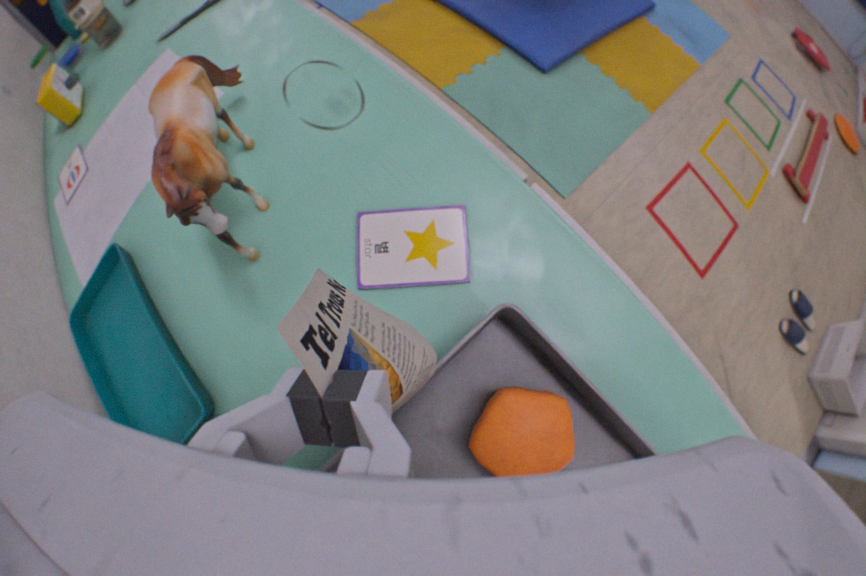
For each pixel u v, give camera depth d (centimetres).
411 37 121.6
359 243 27.7
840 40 159.5
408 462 6.1
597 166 113.3
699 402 26.5
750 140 123.4
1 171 17.4
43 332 19.5
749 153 121.7
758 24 148.8
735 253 111.4
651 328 27.6
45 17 72.0
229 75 25.9
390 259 27.5
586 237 31.4
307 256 27.5
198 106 18.1
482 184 29.3
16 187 20.6
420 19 124.0
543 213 29.1
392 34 121.7
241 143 29.3
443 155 29.7
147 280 26.3
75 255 26.1
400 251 27.7
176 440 23.2
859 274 115.3
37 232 23.8
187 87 17.3
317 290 13.1
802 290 110.6
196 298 26.3
